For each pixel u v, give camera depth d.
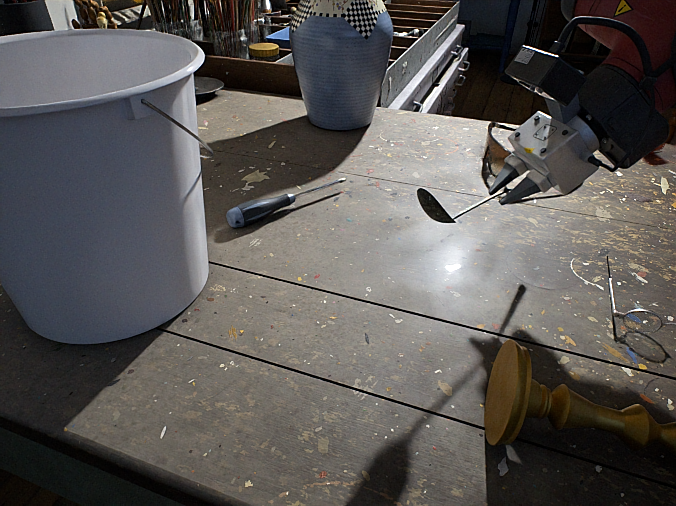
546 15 3.820
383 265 0.632
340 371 0.489
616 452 0.417
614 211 0.746
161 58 0.555
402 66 1.277
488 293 0.587
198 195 0.531
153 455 0.414
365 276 0.613
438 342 0.522
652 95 0.485
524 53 0.512
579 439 0.427
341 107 0.959
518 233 0.695
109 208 0.429
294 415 0.446
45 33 0.551
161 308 0.528
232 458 0.412
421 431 0.433
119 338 0.519
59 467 0.531
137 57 0.568
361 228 0.704
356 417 0.445
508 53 4.376
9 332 0.531
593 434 0.432
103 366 0.493
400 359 0.502
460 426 0.438
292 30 0.916
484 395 0.465
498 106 3.368
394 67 1.196
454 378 0.482
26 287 0.467
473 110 3.301
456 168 0.865
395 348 0.514
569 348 0.515
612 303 0.552
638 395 0.466
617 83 0.506
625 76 0.504
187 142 0.479
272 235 0.688
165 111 0.431
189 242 0.528
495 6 4.299
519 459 0.412
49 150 0.379
